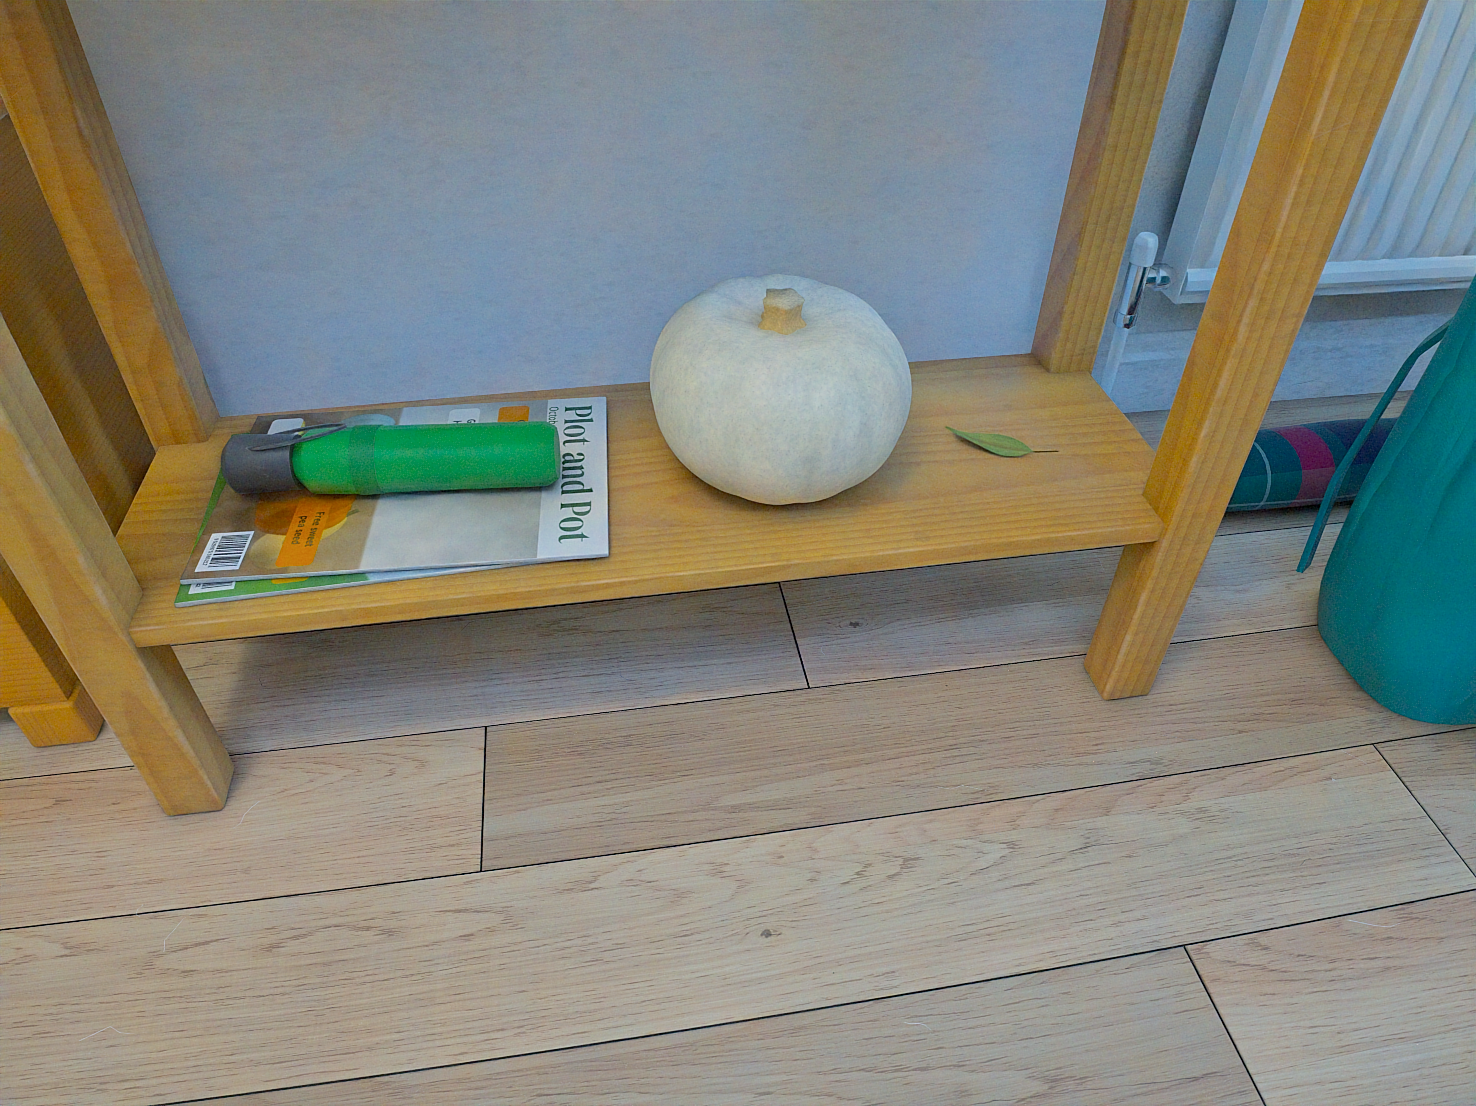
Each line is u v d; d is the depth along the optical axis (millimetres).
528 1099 615
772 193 847
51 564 597
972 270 927
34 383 563
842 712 860
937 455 809
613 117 784
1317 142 552
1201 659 911
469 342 891
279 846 751
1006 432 836
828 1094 620
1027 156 862
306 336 861
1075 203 827
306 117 746
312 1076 623
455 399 867
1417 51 918
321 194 785
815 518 745
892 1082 626
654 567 701
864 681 889
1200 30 950
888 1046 643
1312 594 980
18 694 779
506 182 804
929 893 728
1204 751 830
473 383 918
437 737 834
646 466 793
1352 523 856
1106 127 767
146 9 680
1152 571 770
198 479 775
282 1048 635
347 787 794
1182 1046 643
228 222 786
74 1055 627
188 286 814
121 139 732
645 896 724
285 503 738
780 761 819
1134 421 1216
